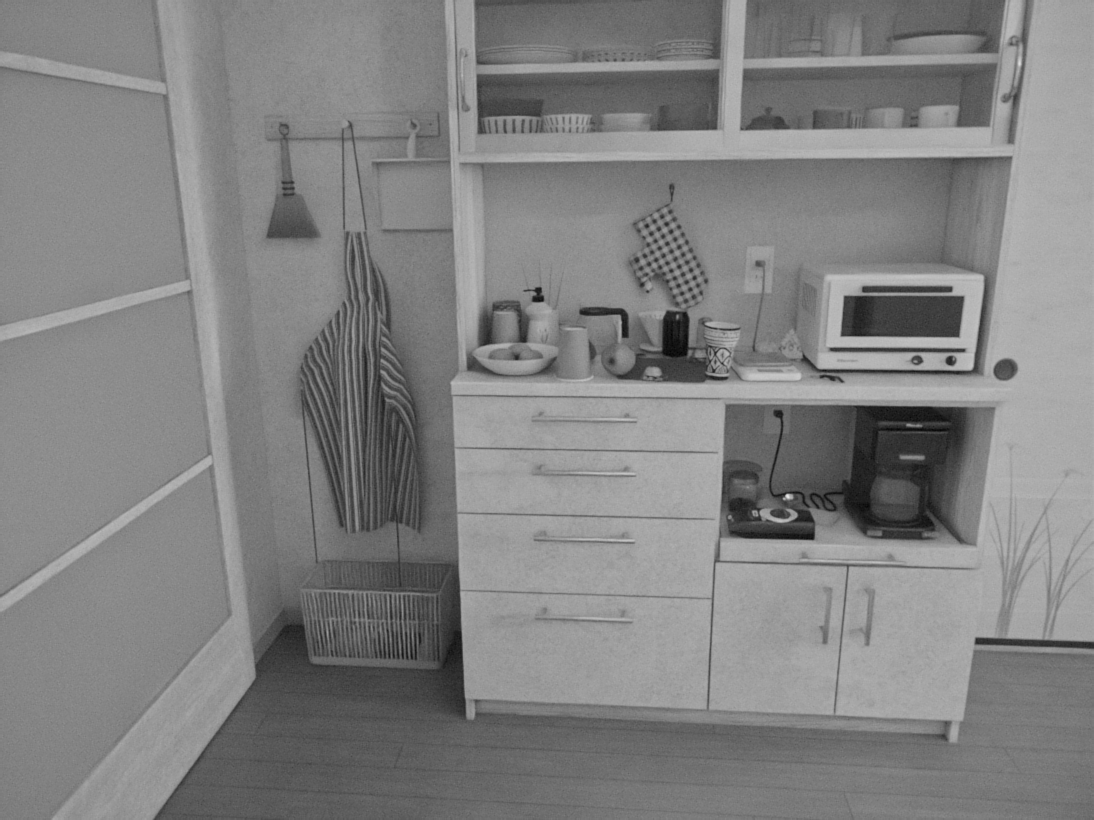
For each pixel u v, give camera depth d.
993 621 2.436
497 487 1.948
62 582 1.530
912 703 2.002
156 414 1.833
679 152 1.809
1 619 1.380
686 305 2.191
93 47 1.598
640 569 1.972
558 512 1.951
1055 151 2.087
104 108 1.634
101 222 1.630
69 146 1.533
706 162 2.124
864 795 1.873
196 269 1.969
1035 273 2.168
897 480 1.975
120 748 1.694
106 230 1.646
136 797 1.753
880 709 2.014
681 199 2.154
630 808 1.842
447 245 2.258
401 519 2.484
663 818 1.813
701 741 2.057
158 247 1.832
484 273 2.220
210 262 2.118
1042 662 2.370
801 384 1.828
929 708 2.002
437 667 2.362
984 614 2.433
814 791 1.887
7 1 1.374
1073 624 2.417
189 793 1.902
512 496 1.951
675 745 2.043
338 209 2.258
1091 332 2.195
